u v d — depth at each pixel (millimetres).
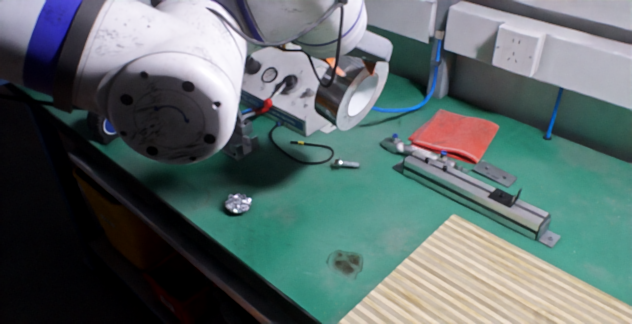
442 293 828
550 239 911
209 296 1591
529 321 784
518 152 1126
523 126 1206
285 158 1122
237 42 476
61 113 1285
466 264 875
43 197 2304
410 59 1390
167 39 404
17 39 371
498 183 1044
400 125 1218
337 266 876
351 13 562
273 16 517
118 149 1158
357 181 1056
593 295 820
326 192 1030
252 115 1206
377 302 816
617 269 863
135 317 1790
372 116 1251
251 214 982
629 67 956
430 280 849
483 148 1129
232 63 439
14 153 2575
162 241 1755
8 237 2109
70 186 1753
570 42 1009
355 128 1211
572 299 815
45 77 390
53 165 1679
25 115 2860
